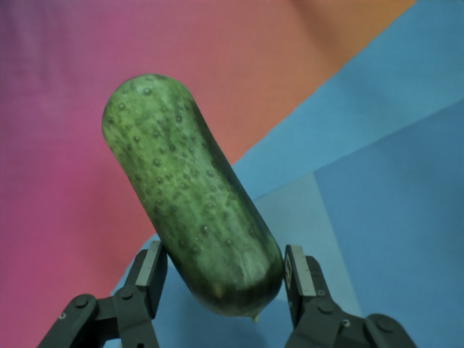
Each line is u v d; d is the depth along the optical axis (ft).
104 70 1.040
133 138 0.511
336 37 0.977
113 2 1.078
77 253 0.949
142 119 0.501
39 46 1.079
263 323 0.864
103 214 0.960
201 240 0.478
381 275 0.854
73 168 0.994
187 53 1.019
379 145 0.911
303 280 0.438
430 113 0.911
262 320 0.866
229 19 1.024
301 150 0.931
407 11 0.968
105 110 0.542
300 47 0.984
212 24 1.027
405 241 0.862
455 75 0.921
